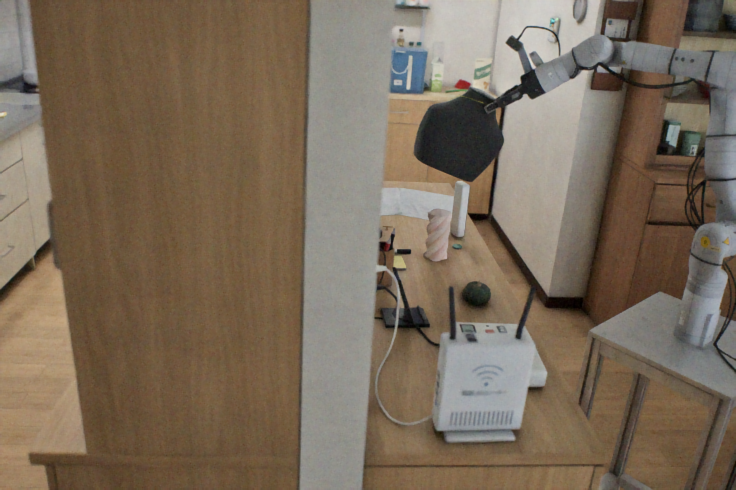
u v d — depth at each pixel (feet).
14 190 11.211
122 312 3.206
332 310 3.273
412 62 14.639
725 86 5.081
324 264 3.174
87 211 2.998
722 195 5.350
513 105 14.445
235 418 3.486
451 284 5.846
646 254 10.021
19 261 11.488
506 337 3.780
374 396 4.242
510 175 14.540
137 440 3.504
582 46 5.555
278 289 3.210
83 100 2.807
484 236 15.179
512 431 3.986
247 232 3.086
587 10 10.506
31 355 9.647
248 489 3.678
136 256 3.098
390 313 5.222
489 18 15.795
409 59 14.599
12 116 11.616
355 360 3.393
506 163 14.872
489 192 15.759
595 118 10.758
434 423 3.926
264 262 3.150
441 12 15.675
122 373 3.338
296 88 2.845
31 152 11.854
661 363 5.337
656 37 9.662
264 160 2.959
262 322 3.274
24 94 13.443
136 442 3.508
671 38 9.251
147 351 3.298
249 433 3.529
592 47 5.490
